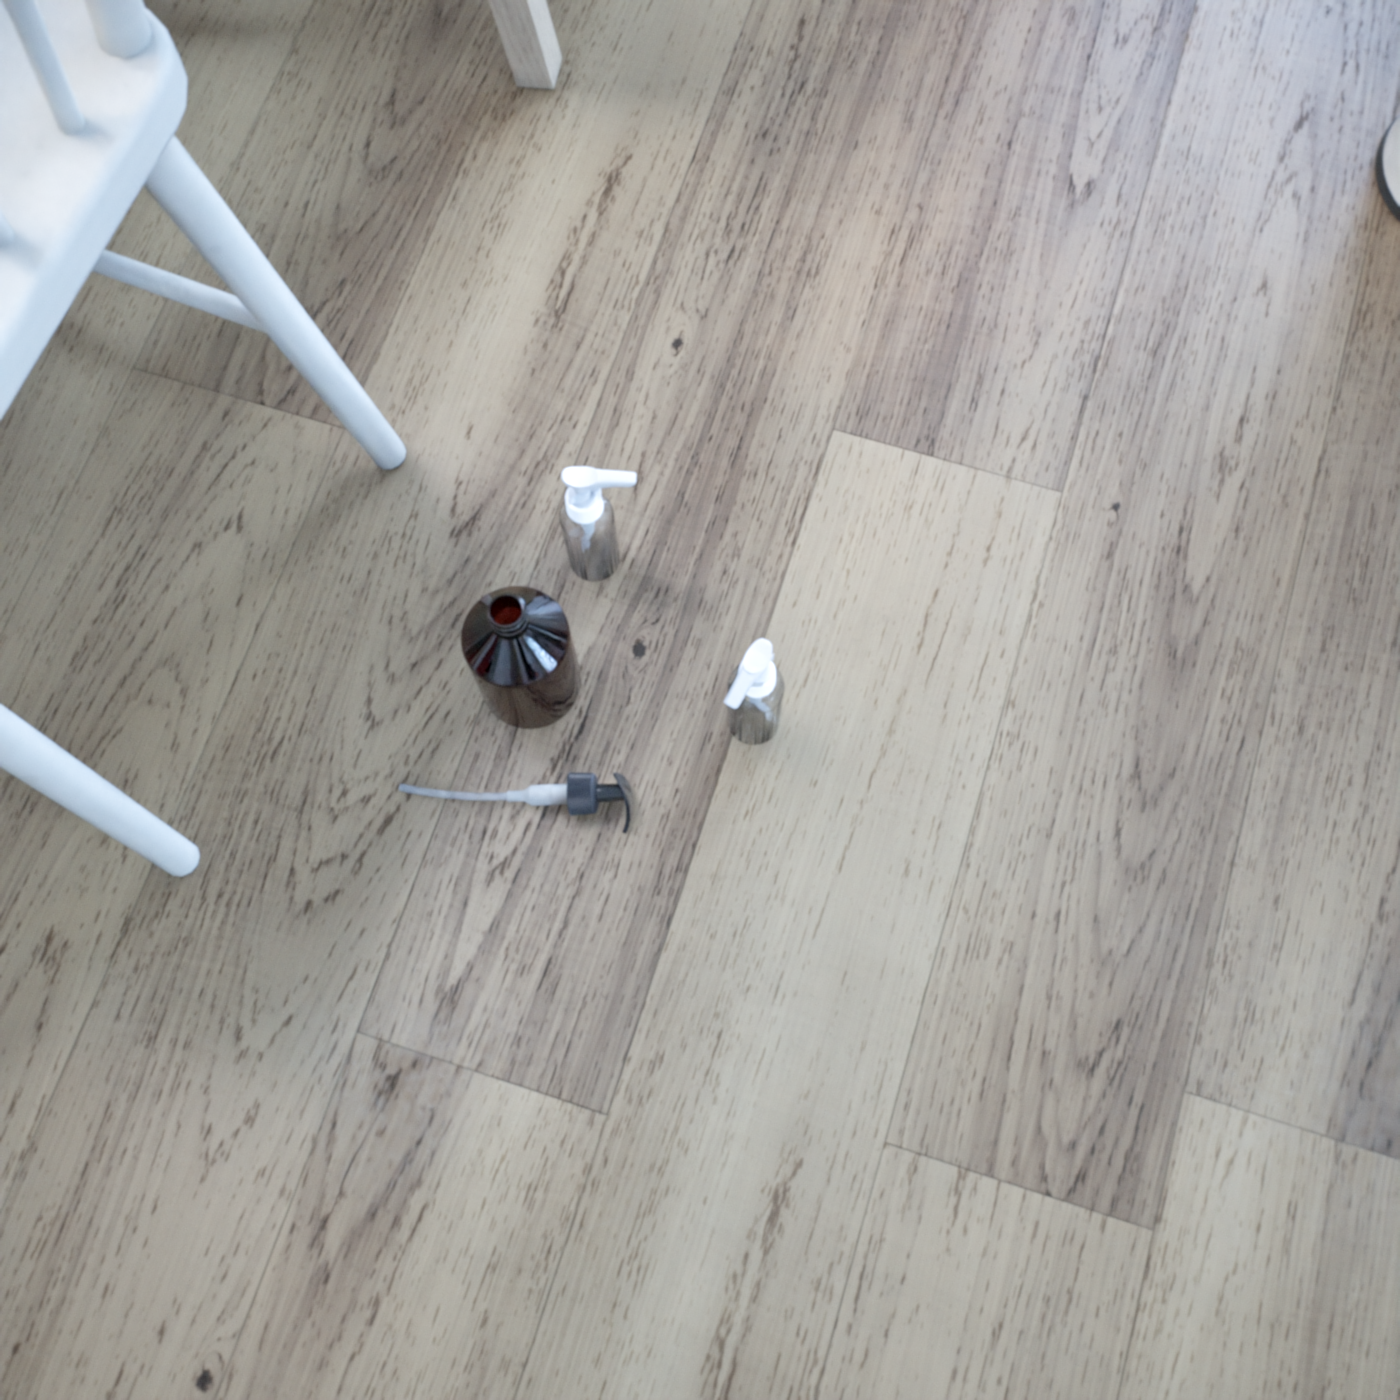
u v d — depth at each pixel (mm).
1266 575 1184
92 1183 1056
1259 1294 1021
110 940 1109
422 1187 1052
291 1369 1017
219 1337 1023
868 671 1165
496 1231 1042
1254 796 1128
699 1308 1024
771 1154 1055
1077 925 1101
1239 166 1302
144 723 1161
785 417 1234
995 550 1194
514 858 1123
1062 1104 1062
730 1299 1026
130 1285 1035
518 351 1257
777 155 1314
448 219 1299
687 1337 1019
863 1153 1054
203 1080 1077
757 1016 1084
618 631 1178
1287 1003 1081
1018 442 1224
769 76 1340
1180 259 1274
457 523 1209
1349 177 1297
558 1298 1028
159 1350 1022
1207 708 1151
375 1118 1067
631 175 1310
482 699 1163
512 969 1098
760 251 1284
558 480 1220
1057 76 1335
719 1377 1011
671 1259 1034
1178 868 1113
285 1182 1054
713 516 1208
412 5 1371
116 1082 1077
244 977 1099
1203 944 1095
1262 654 1163
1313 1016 1078
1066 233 1284
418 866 1123
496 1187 1051
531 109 1333
